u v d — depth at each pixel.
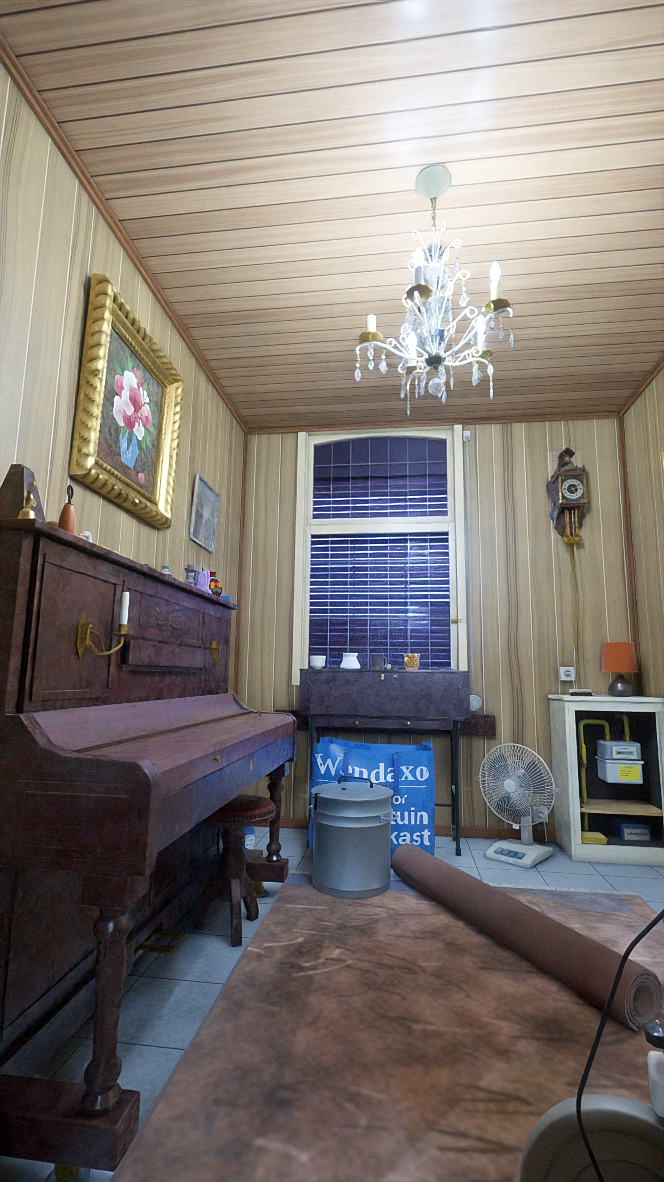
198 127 1.729
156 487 2.424
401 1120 1.170
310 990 1.647
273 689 3.566
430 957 1.851
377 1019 1.512
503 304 1.649
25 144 1.622
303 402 3.462
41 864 1.065
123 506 2.163
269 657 3.602
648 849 2.835
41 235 1.692
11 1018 1.150
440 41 1.485
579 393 3.303
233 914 1.946
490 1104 1.217
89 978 1.415
